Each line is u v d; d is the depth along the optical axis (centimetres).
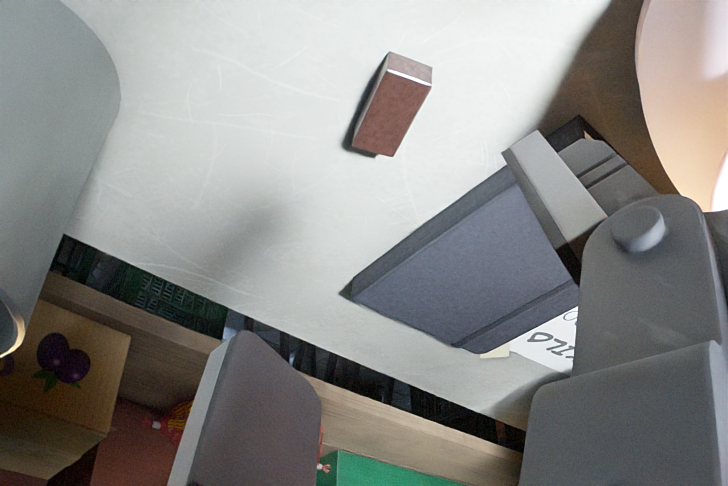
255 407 9.0
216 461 7.5
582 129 21.0
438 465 100.7
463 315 30.3
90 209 22.2
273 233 25.3
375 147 20.5
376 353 35.6
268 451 8.7
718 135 15.3
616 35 18.7
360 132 19.8
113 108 17.2
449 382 40.0
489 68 19.4
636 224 5.3
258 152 21.2
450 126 21.4
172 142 20.1
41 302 49.0
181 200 22.7
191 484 6.9
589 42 18.8
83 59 14.9
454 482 109.2
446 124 21.3
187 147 20.4
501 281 28.0
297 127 20.5
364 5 16.8
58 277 49.6
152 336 57.2
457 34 18.1
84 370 50.8
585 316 5.0
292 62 18.1
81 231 23.2
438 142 22.0
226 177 22.1
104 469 63.3
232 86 18.5
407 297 28.4
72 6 14.8
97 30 15.6
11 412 44.6
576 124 21.3
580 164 8.1
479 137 22.0
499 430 111.7
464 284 27.9
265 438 8.8
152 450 69.5
